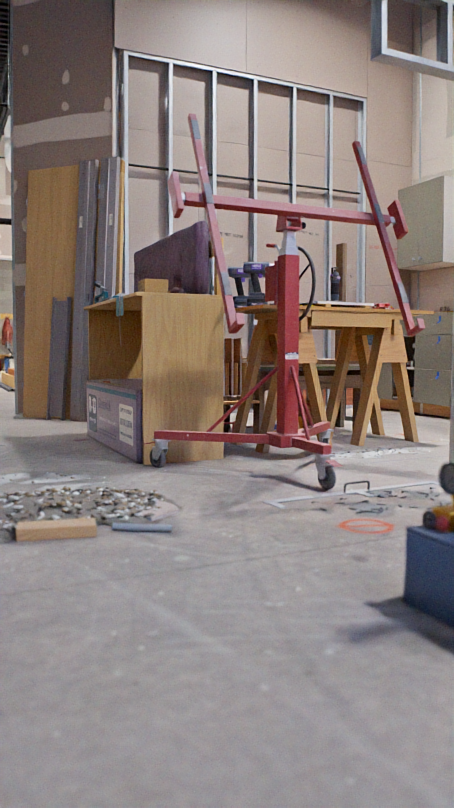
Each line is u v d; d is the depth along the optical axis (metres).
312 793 0.816
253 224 5.860
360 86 6.125
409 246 6.046
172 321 3.227
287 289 2.843
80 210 5.188
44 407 5.399
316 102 6.059
